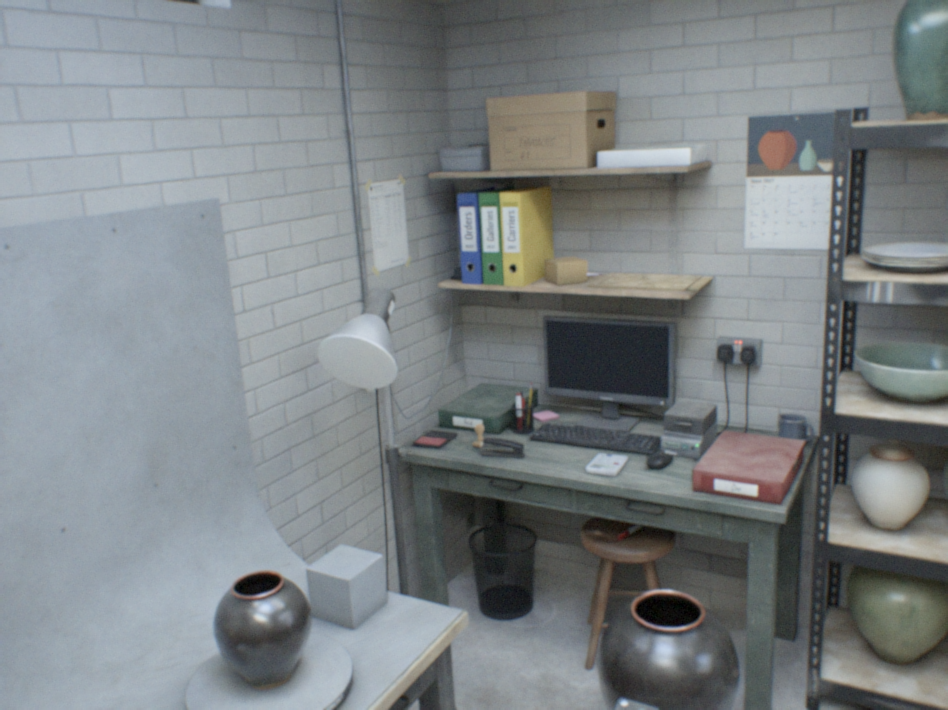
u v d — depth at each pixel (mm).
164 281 2093
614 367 3033
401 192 3014
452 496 3504
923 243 2486
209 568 2239
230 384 2313
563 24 2956
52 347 1844
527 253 2955
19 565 1816
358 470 2918
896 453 2488
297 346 2595
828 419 2414
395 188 2980
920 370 2576
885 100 2544
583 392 3114
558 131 2756
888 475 2466
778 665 2888
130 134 2017
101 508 1984
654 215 2971
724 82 2750
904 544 2468
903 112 2530
